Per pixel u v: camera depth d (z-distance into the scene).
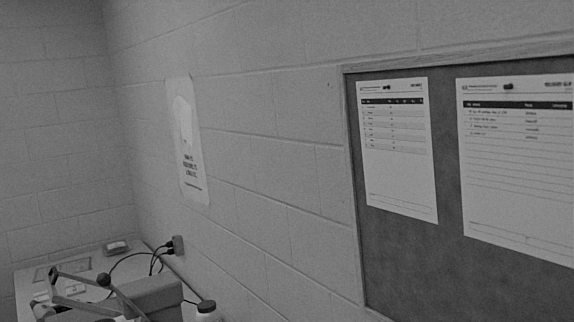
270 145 1.588
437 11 0.915
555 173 0.761
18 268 3.307
